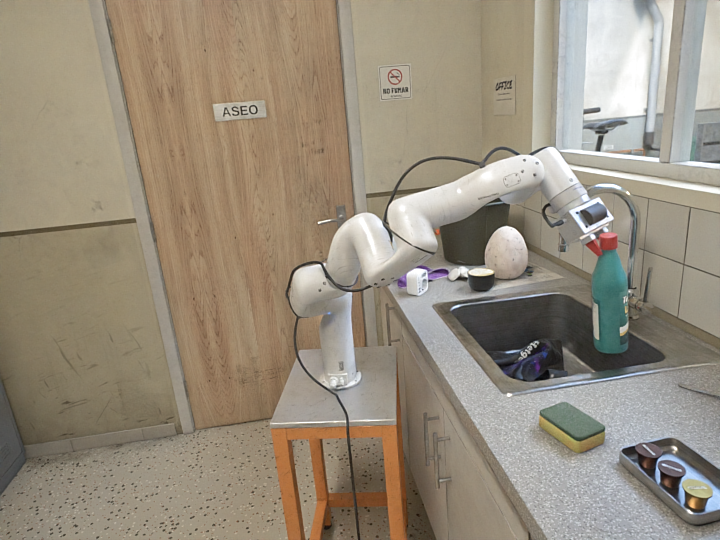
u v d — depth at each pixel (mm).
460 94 2280
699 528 674
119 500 2128
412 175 2354
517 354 1450
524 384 1047
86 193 2165
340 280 1221
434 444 1282
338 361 1417
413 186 2370
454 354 1204
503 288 1602
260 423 2587
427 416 1367
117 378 2423
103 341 2361
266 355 2506
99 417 2467
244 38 2087
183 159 2186
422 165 2348
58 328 2313
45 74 2016
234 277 2369
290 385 1479
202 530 1932
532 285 1606
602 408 949
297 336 2502
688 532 670
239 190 2259
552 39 1782
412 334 1395
